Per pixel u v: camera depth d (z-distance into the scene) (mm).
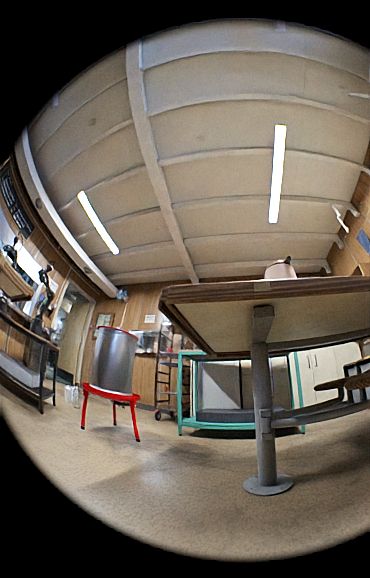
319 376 1731
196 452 734
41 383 395
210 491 313
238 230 2334
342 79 452
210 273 3135
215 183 1700
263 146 1338
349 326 799
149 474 345
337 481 267
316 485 288
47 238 1455
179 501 209
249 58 415
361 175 1461
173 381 2230
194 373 1800
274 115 1023
